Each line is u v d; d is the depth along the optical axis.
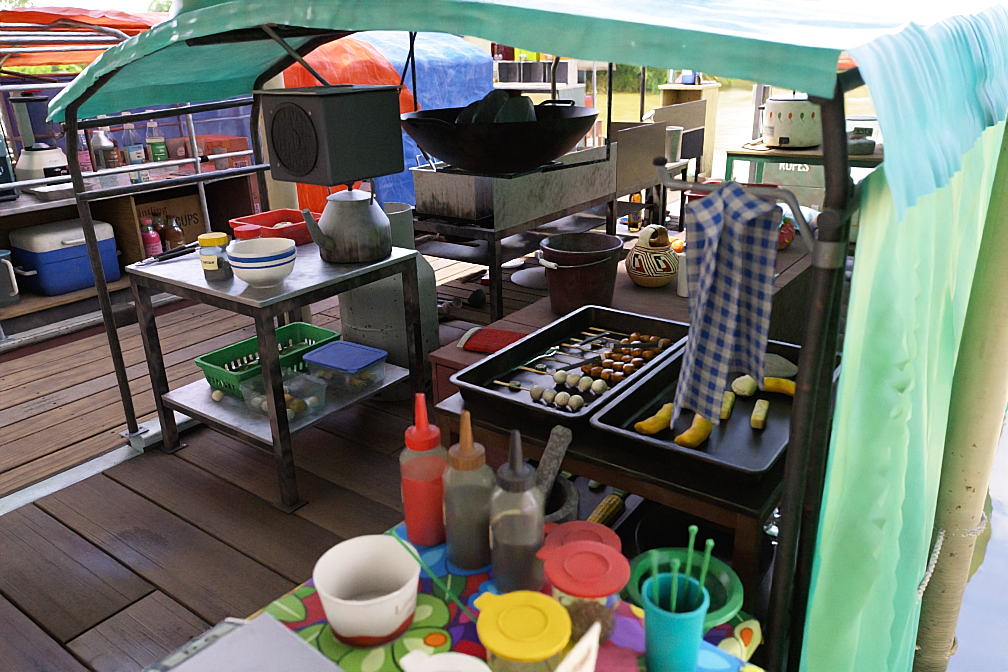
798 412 0.918
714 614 0.916
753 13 1.246
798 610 1.130
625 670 0.762
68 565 1.636
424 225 2.471
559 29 0.918
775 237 0.894
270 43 1.853
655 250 2.296
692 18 1.195
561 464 1.248
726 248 0.902
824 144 0.814
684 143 3.744
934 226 1.173
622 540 1.447
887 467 0.929
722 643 0.967
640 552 1.345
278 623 0.763
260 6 1.215
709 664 0.805
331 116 1.339
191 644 0.800
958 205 1.393
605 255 2.024
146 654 1.388
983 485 1.440
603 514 1.457
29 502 1.875
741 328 0.986
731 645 0.964
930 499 1.350
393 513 1.780
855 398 0.930
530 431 1.286
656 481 1.139
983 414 1.386
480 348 1.892
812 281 0.867
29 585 1.578
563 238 2.216
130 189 1.918
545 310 2.189
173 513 1.819
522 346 1.552
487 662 0.816
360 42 3.985
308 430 2.182
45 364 2.709
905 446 1.025
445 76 4.394
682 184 0.926
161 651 1.394
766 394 1.388
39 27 3.483
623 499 1.571
